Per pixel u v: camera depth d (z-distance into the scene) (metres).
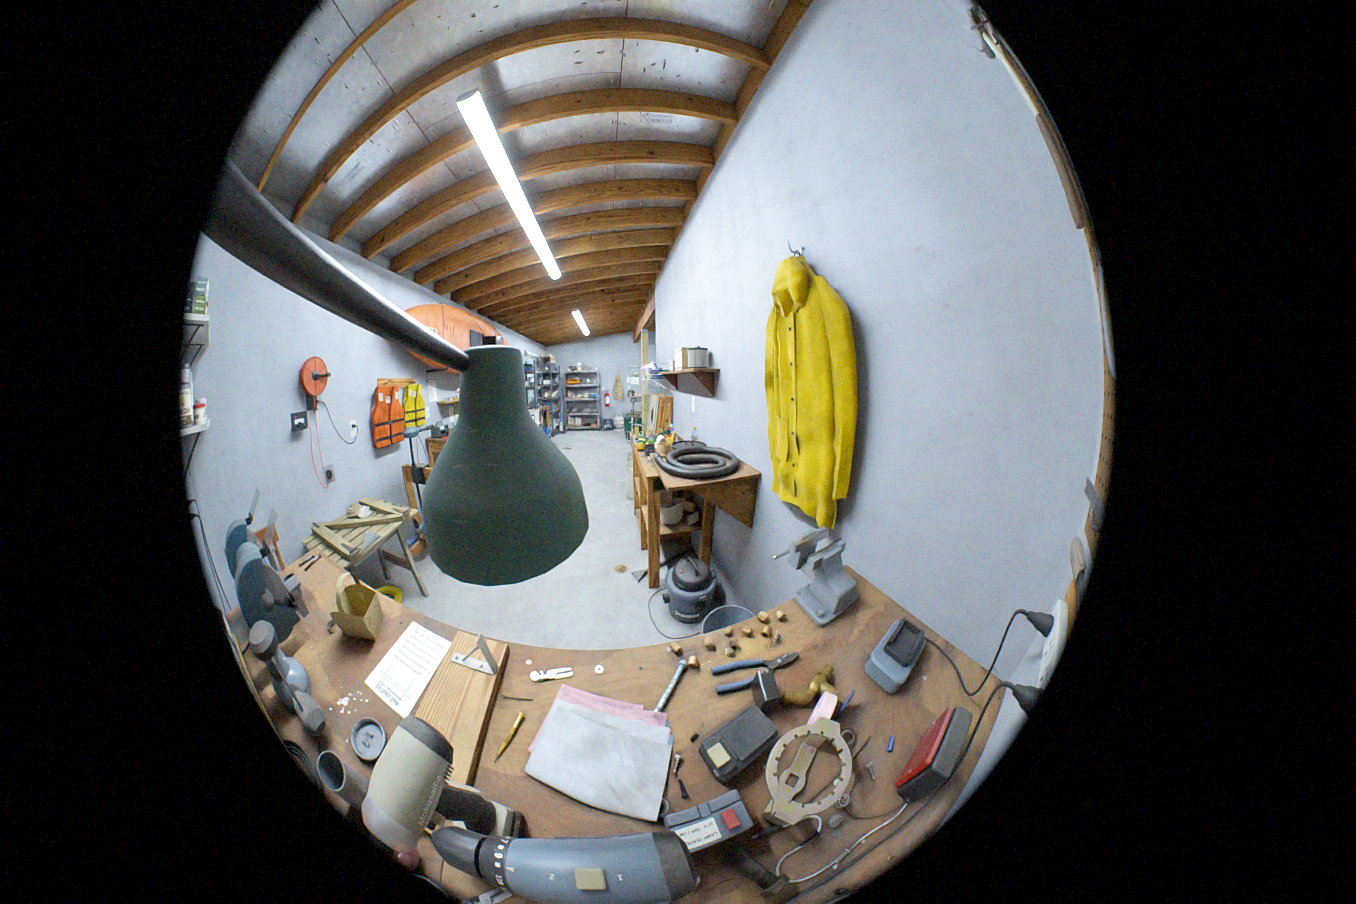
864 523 0.466
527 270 2.636
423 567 1.233
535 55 0.473
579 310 4.710
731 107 0.890
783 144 0.646
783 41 0.356
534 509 0.125
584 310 4.726
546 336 6.151
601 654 0.361
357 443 0.932
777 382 0.855
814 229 0.627
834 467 0.567
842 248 0.524
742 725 0.173
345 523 0.581
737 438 1.334
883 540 0.385
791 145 0.605
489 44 0.302
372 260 1.012
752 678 0.269
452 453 0.120
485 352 0.136
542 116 0.743
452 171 0.911
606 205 1.916
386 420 1.250
